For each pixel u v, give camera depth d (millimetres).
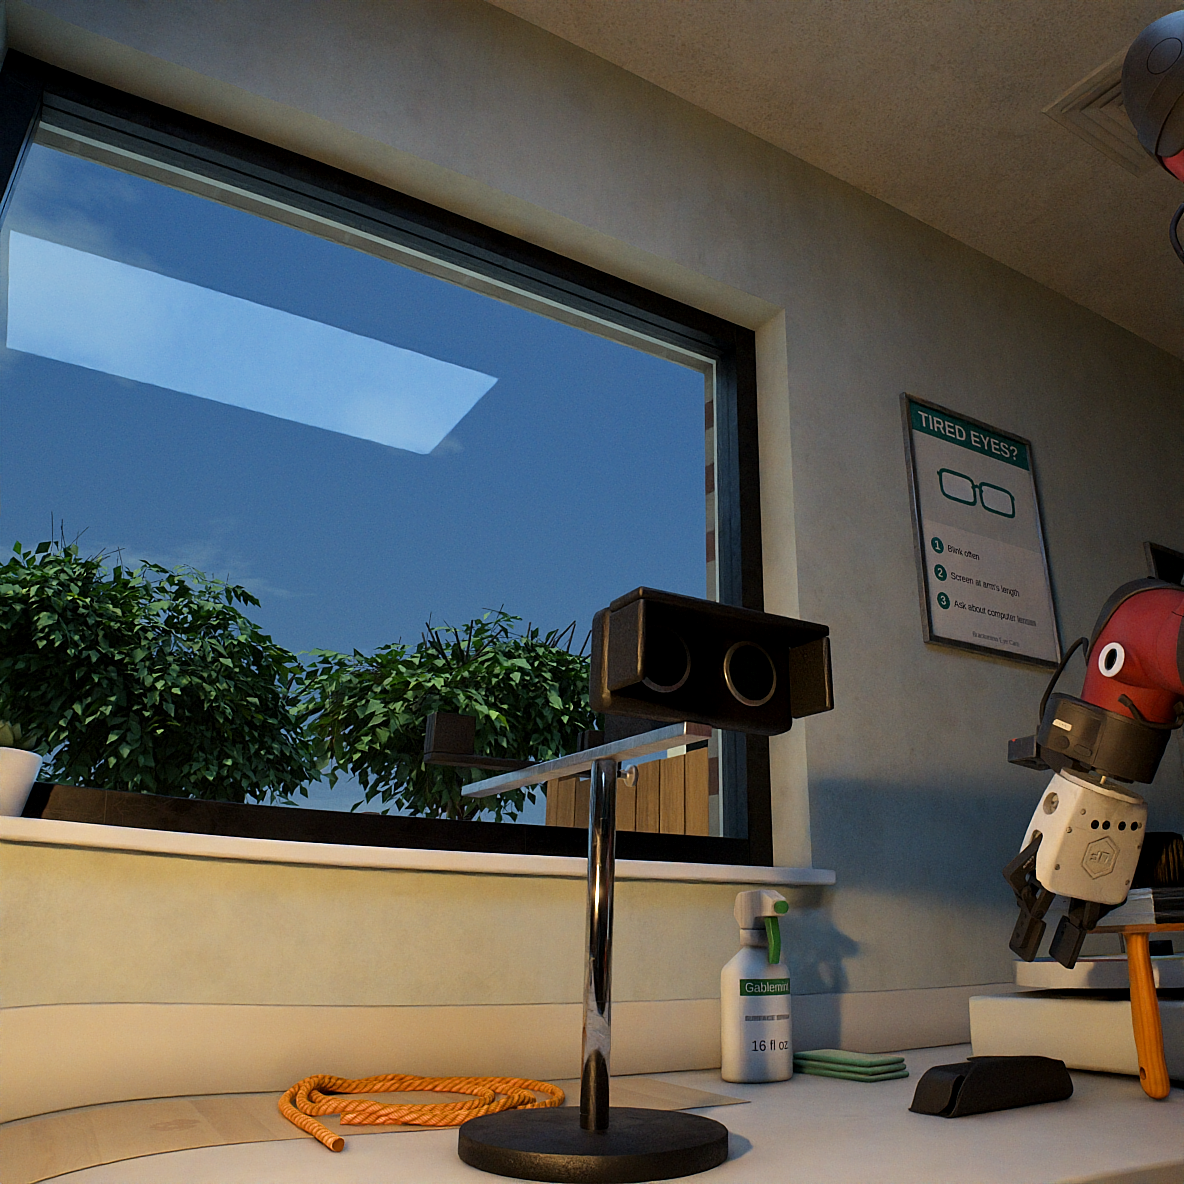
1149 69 634
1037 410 2072
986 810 1594
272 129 1345
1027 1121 804
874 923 1394
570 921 1152
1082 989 1237
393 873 1061
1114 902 870
